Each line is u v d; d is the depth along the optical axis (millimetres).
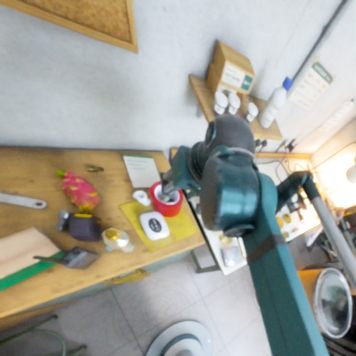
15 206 402
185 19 340
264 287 186
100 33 302
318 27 464
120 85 400
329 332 1088
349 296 1352
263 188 186
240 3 352
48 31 285
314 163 1433
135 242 533
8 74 311
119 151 562
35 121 397
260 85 563
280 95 490
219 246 734
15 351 850
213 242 720
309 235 1692
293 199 1164
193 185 312
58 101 379
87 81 368
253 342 1683
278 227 180
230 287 1661
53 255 410
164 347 1193
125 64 367
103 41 312
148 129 543
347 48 569
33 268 387
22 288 382
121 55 351
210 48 405
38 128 413
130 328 1139
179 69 419
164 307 1284
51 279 411
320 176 1434
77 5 267
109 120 465
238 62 412
